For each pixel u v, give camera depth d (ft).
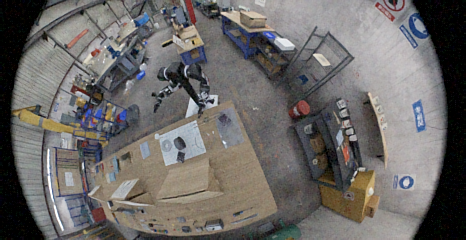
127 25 6.114
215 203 2.260
